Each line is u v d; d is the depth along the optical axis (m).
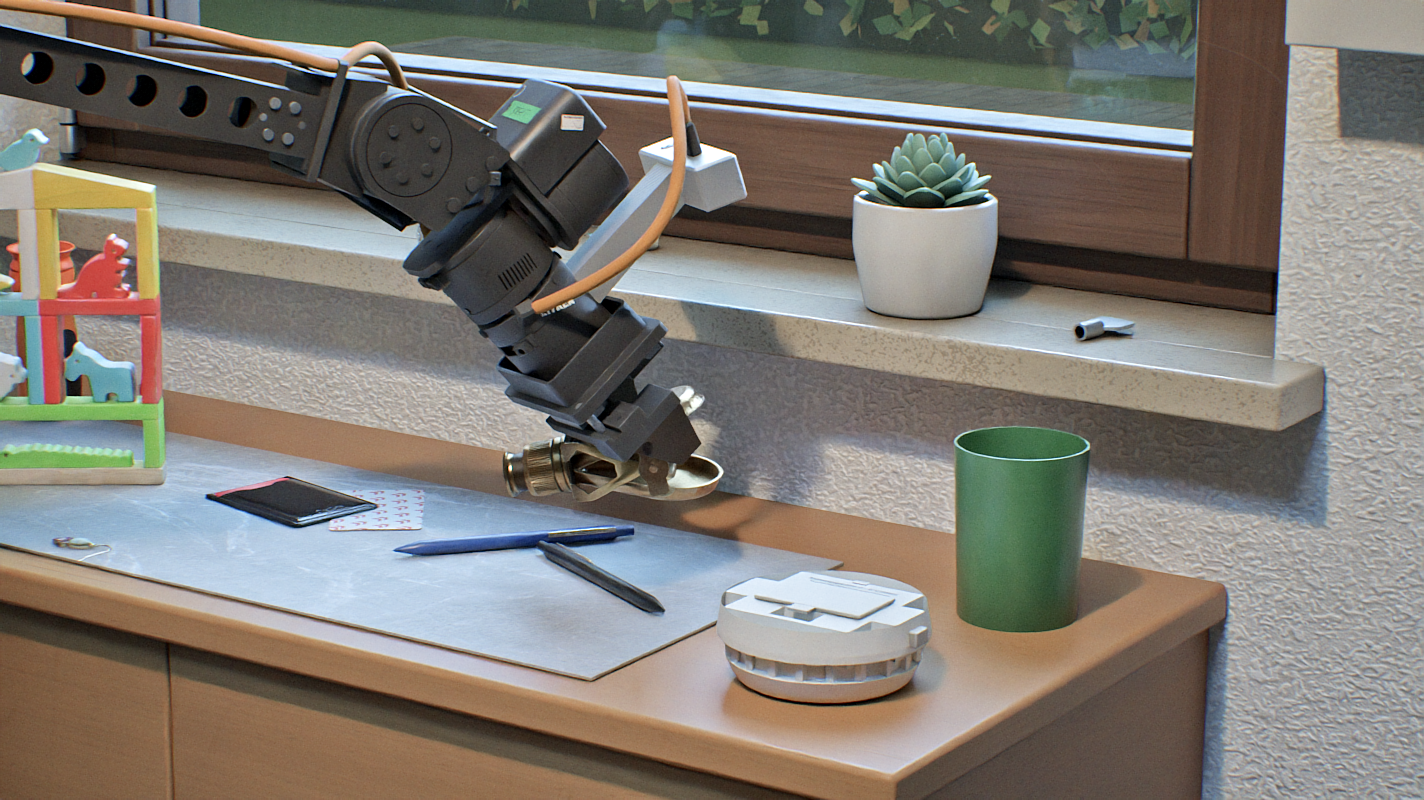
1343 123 1.636
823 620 1.522
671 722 1.498
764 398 1.878
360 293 2.043
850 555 1.772
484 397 2.001
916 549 1.785
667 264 1.926
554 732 1.537
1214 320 1.776
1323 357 1.669
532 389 1.667
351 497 1.862
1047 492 1.617
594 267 1.658
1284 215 1.665
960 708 1.519
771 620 1.527
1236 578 1.724
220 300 2.114
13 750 1.782
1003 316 1.783
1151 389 1.663
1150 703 1.684
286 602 1.671
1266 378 1.637
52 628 1.744
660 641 1.610
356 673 1.604
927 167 1.760
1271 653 1.721
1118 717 1.651
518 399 1.698
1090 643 1.619
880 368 1.757
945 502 1.821
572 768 1.551
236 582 1.706
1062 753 1.599
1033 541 1.623
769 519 1.844
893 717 1.506
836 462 1.858
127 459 1.899
